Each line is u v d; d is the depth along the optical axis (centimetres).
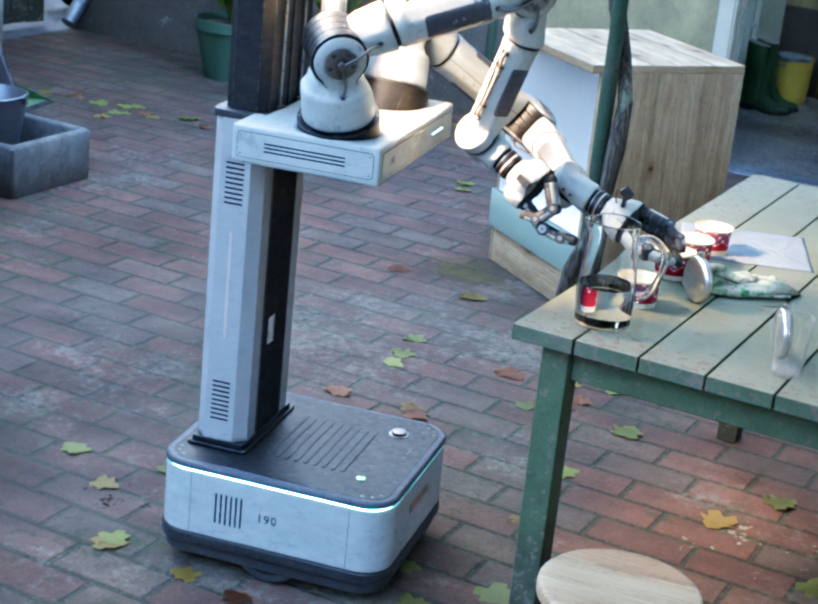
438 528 403.7
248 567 369.5
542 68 593.1
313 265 583.7
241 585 368.0
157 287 545.7
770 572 399.9
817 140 861.0
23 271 546.9
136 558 374.6
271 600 363.2
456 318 547.1
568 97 602.1
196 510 367.4
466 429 462.0
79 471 412.8
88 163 656.0
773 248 392.0
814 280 372.0
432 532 401.4
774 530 421.8
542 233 346.4
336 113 328.9
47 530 382.6
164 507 373.8
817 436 308.6
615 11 495.0
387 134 340.1
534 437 334.6
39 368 471.7
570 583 290.8
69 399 453.5
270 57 345.2
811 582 396.1
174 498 368.7
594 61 538.9
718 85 557.1
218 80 847.8
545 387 330.6
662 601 288.2
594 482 437.8
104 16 924.4
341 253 599.9
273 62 346.2
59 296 528.3
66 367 474.4
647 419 482.3
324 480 362.3
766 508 433.6
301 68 361.4
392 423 395.2
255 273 359.5
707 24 765.6
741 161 799.2
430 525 404.8
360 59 324.1
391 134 340.4
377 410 468.2
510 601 347.2
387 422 395.5
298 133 333.2
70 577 363.6
